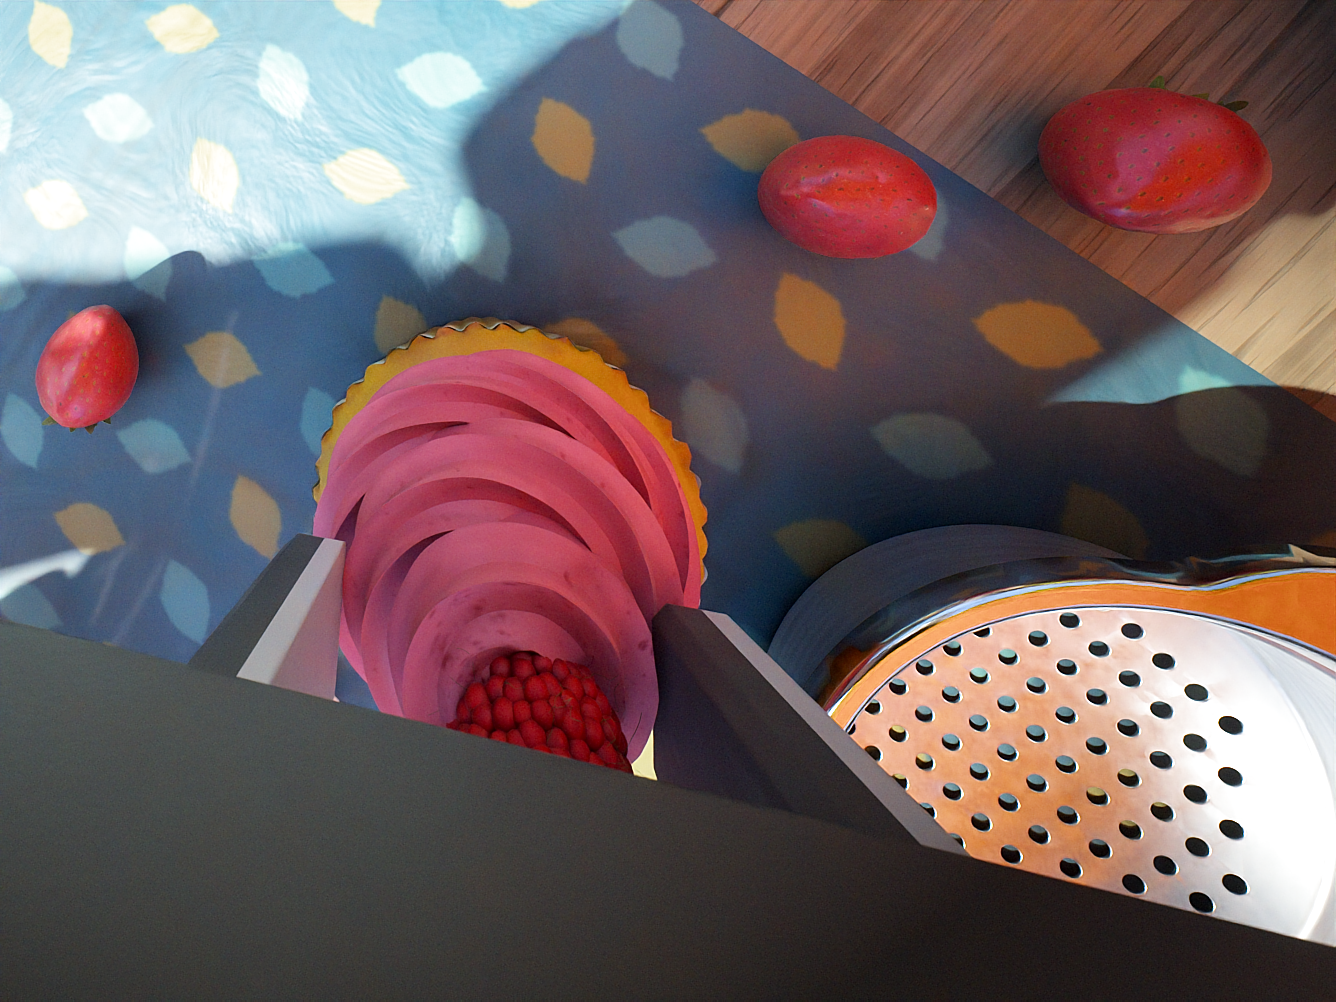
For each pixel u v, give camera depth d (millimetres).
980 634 115
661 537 85
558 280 133
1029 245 116
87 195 157
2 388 161
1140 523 111
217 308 149
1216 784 106
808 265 123
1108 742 110
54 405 131
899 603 97
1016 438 115
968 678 114
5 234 162
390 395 100
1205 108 94
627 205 131
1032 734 113
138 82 156
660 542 85
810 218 102
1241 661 105
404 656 77
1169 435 110
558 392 96
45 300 159
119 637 151
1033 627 112
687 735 67
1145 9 113
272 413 145
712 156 127
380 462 97
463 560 77
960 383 117
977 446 116
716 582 125
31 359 159
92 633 153
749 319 125
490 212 136
